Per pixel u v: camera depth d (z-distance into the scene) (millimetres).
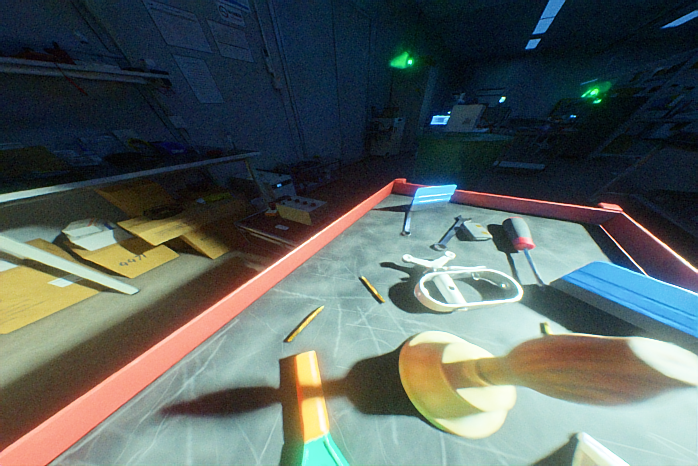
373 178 2911
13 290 842
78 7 934
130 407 138
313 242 272
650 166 2326
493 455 117
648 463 113
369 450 119
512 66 6351
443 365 120
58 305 976
